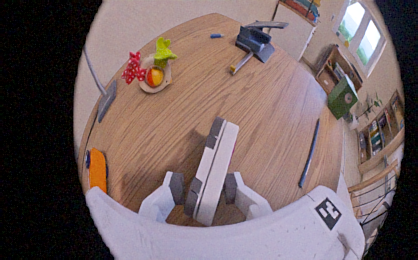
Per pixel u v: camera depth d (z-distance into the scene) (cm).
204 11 38.9
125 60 20.0
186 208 5.8
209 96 18.9
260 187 14.1
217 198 6.7
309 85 27.8
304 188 14.8
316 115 22.9
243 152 15.9
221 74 21.8
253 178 14.5
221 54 25.0
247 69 24.0
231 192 7.4
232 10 51.3
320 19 119.2
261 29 29.3
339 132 22.9
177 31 28.7
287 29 86.2
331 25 107.9
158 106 16.1
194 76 20.4
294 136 18.8
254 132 17.6
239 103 19.5
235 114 18.4
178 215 10.2
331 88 155.3
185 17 33.6
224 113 18.1
